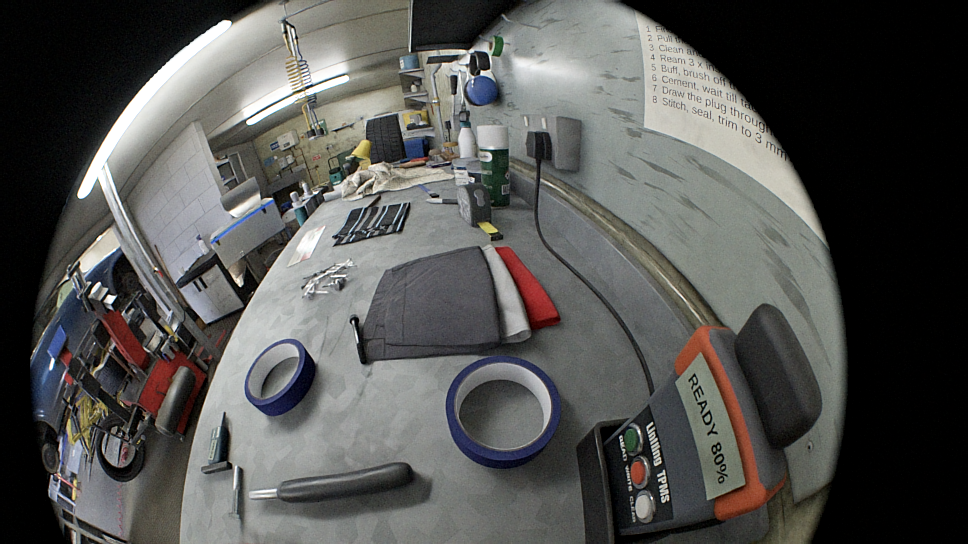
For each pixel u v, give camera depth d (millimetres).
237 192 1199
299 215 692
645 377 219
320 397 260
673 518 70
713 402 56
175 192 1127
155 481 1092
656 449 95
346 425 237
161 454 1247
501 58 262
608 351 245
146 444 1325
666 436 88
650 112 93
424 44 335
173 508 971
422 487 196
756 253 64
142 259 756
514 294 275
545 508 172
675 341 194
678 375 81
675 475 77
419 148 2780
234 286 1917
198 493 200
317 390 266
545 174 406
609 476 143
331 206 713
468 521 176
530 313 278
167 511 950
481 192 386
